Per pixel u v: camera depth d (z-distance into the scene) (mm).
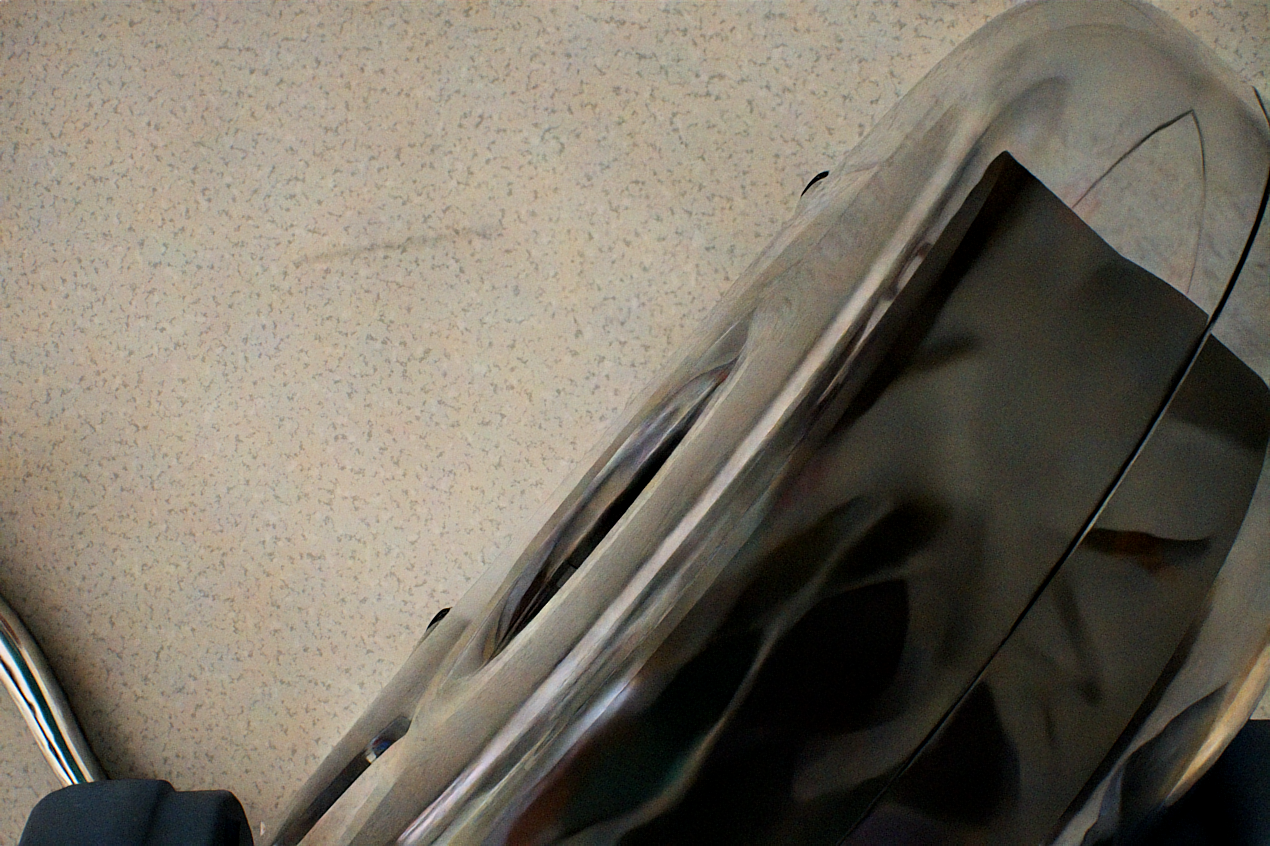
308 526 259
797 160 241
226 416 263
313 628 258
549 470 249
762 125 242
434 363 254
